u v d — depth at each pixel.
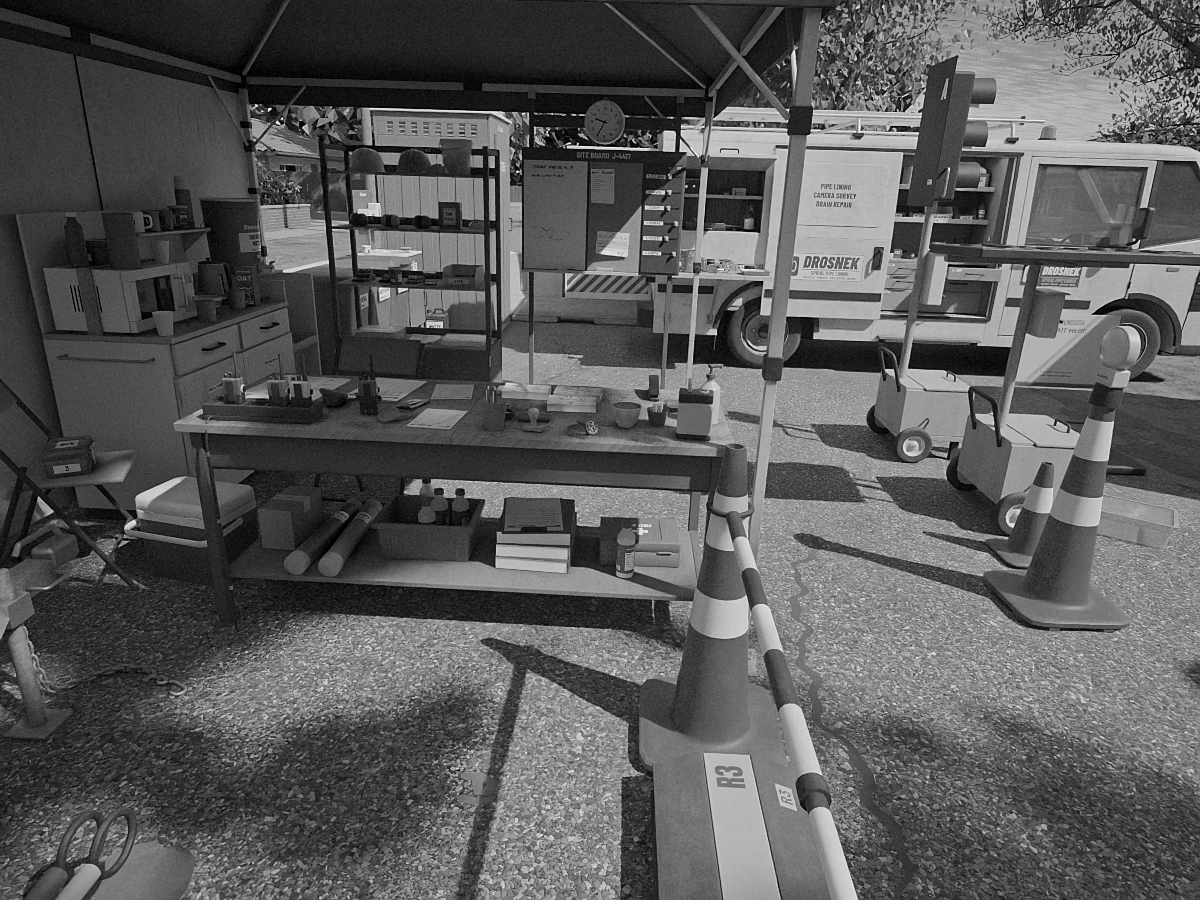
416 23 4.188
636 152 4.686
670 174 4.713
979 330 6.564
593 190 4.769
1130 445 4.988
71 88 3.354
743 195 6.527
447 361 4.761
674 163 4.696
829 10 1.873
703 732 2.088
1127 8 14.678
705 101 4.592
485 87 4.647
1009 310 6.496
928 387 4.430
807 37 1.883
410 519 2.959
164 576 2.959
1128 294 6.400
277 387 2.401
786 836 1.713
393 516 2.898
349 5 4.092
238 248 4.191
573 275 6.765
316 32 4.330
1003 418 3.670
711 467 2.394
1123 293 6.402
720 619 2.000
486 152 4.353
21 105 3.086
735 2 1.844
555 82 4.668
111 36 3.609
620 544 2.634
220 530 2.510
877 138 6.168
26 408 2.899
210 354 3.432
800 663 2.557
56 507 2.681
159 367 3.176
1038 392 6.295
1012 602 2.911
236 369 2.406
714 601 1.994
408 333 5.148
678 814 1.776
